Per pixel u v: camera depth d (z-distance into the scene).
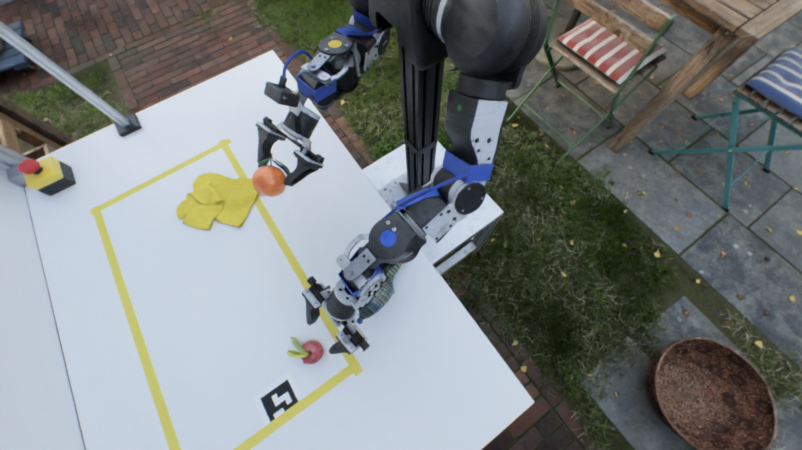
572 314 1.341
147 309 0.686
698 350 1.226
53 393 0.596
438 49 0.451
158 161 0.836
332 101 0.624
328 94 0.584
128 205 0.787
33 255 0.726
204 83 0.941
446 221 0.470
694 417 1.195
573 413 1.218
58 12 2.222
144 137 0.868
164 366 0.641
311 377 0.628
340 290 0.515
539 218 1.531
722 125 1.730
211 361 0.643
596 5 1.064
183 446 0.587
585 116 1.774
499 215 1.039
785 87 1.180
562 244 1.483
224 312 0.681
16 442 0.508
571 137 1.720
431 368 0.630
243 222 0.760
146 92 1.912
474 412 0.599
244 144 0.852
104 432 0.599
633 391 1.247
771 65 1.240
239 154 0.839
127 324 0.675
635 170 1.634
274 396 0.616
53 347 0.646
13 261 0.676
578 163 1.655
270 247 0.736
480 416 0.596
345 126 1.782
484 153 0.437
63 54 2.056
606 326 1.330
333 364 0.636
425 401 0.608
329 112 1.826
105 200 0.794
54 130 1.264
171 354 0.650
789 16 0.990
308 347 0.620
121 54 2.045
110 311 0.686
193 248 0.739
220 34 2.101
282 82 0.517
